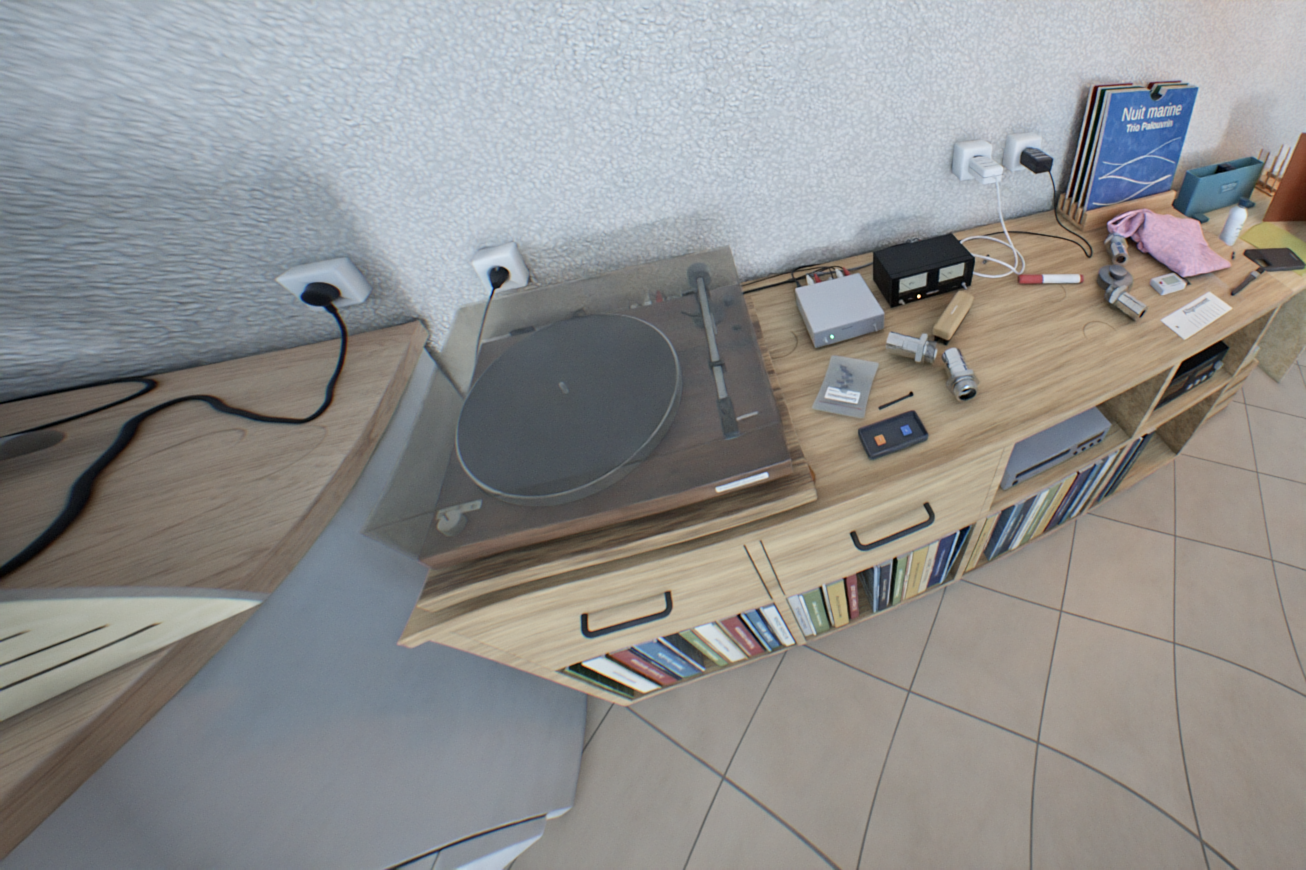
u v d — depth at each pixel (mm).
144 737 387
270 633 436
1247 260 1029
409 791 532
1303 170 1151
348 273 614
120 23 450
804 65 778
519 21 572
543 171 695
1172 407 1040
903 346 771
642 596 565
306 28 480
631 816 765
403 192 612
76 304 556
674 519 511
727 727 870
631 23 638
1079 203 1111
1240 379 1442
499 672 674
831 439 668
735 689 933
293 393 575
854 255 1042
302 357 629
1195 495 1324
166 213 529
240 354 636
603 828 757
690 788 790
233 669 418
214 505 463
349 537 504
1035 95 996
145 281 559
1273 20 1175
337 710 475
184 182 518
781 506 546
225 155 515
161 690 378
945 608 1106
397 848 523
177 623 371
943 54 863
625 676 742
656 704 894
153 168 506
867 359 792
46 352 575
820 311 823
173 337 599
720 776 804
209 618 380
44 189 499
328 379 596
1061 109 1045
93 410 563
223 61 476
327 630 472
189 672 387
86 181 501
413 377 680
